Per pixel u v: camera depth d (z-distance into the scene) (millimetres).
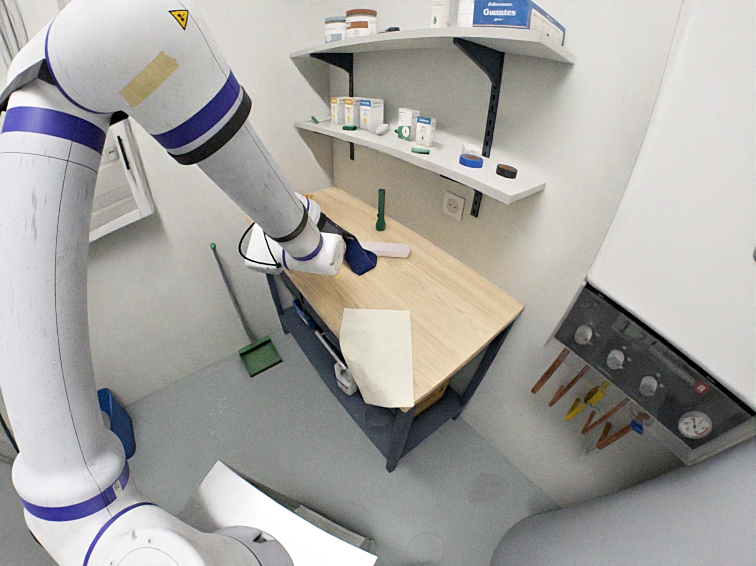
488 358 1007
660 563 208
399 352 707
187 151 234
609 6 292
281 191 403
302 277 919
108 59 114
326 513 1018
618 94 381
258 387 1516
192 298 1311
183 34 139
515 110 599
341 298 851
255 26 793
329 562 351
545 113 540
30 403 139
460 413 1359
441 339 741
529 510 981
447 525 975
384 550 892
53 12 322
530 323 846
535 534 665
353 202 1342
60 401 167
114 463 218
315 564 346
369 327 768
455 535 934
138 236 966
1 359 124
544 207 662
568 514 614
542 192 648
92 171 195
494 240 848
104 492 185
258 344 1675
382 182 1180
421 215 1076
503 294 876
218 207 1173
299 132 1223
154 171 885
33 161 128
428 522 992
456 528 960
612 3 284
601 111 430
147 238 1001
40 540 130
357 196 1383
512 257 815
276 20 823
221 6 663
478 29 388
